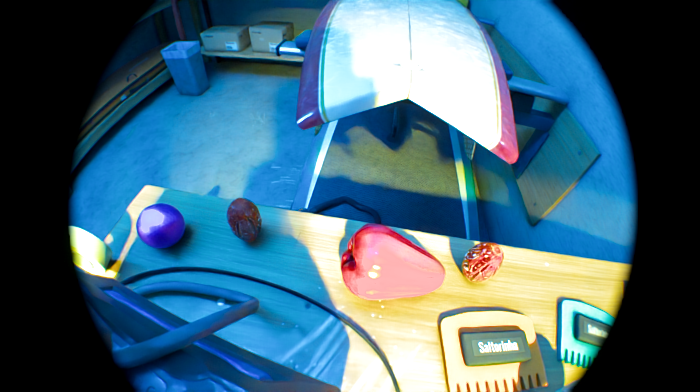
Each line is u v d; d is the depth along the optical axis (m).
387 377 0.177
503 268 0.240
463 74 0.352
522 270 0.240
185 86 1.935
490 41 0.565
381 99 0.312
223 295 0.185
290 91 2.108
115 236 0.230
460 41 0.467
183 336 0.089
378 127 1.142
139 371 0.079
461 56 0.404
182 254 0.226
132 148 1.547
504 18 1.003
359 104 0.298
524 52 0.831
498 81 0.375
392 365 0.182
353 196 0.864
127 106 1.647
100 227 1.146
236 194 1.352
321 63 0.355
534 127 0.659
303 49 0.600
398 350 0.189
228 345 0.126
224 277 0.216
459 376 0.174
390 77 0.323
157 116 1.796
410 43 0.415
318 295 0.213
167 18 2.165
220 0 2.032
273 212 0.265
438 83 0.322
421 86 0.317
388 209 0.838
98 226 1.148
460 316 0.203
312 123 0.277
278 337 0.189
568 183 0.560
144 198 0.264
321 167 0.953
